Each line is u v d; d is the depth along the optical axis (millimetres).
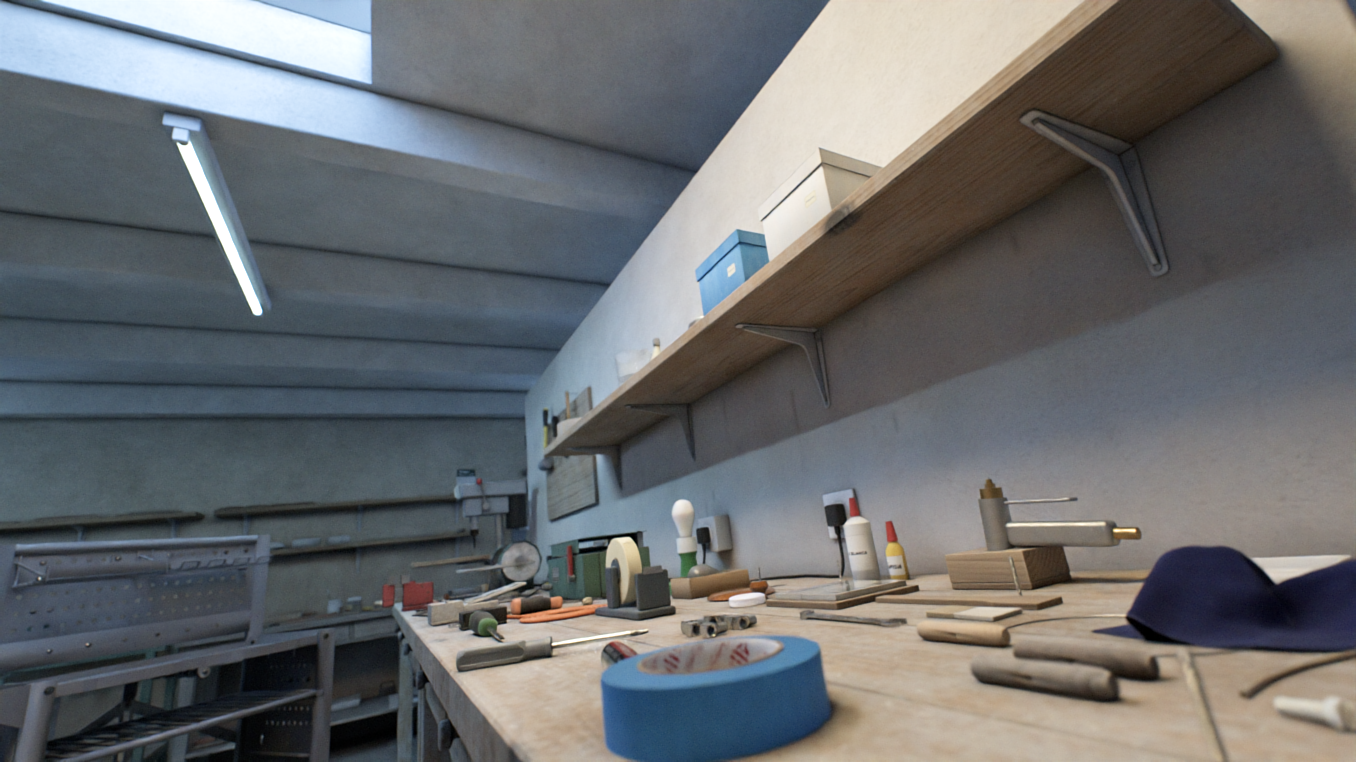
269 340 3349
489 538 4755
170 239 2349
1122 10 472
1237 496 571
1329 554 514
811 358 1112
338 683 3995
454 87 1846
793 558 1179
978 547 816
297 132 1676
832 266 866
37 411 3564
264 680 1897
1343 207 513
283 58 1682
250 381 4064
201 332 3201
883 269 900
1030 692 277
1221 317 586
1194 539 600
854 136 1059
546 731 318
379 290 2691
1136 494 647
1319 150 527
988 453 806
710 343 1131
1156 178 639
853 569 906
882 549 971
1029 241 763
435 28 1640
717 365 1277
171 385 3923
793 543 1180
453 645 774
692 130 2177
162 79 1537
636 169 2260
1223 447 581
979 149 630
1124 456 659
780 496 1223
